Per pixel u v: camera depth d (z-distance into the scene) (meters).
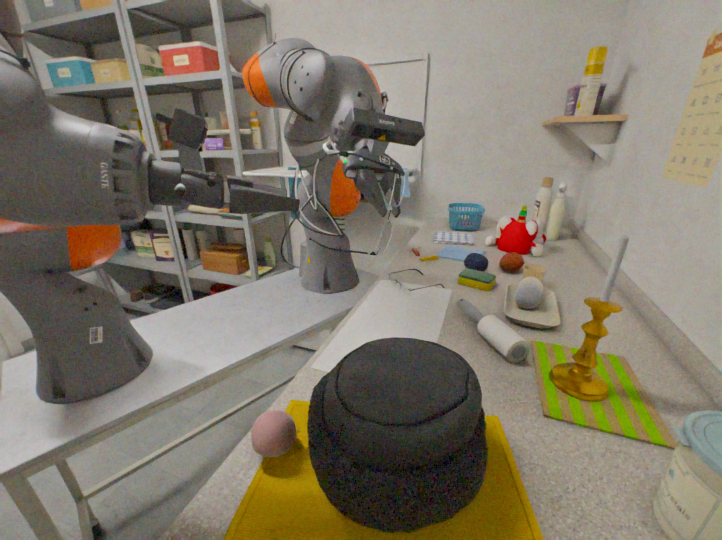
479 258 1.038
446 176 1.723
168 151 1.831
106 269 2.603
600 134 1.194
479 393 0.384
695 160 0.698
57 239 0.643
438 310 0.825
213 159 2.241
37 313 0.679
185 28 1.932
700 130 0.696
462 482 0.340
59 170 0.286
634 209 0.952
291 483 0.412
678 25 0.853
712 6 0.719
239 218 1.886
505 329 0.648
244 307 1.142
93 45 2.265
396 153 1.775
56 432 0.655
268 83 0.770
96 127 0.310
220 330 1.004
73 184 0.294
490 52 1.463
